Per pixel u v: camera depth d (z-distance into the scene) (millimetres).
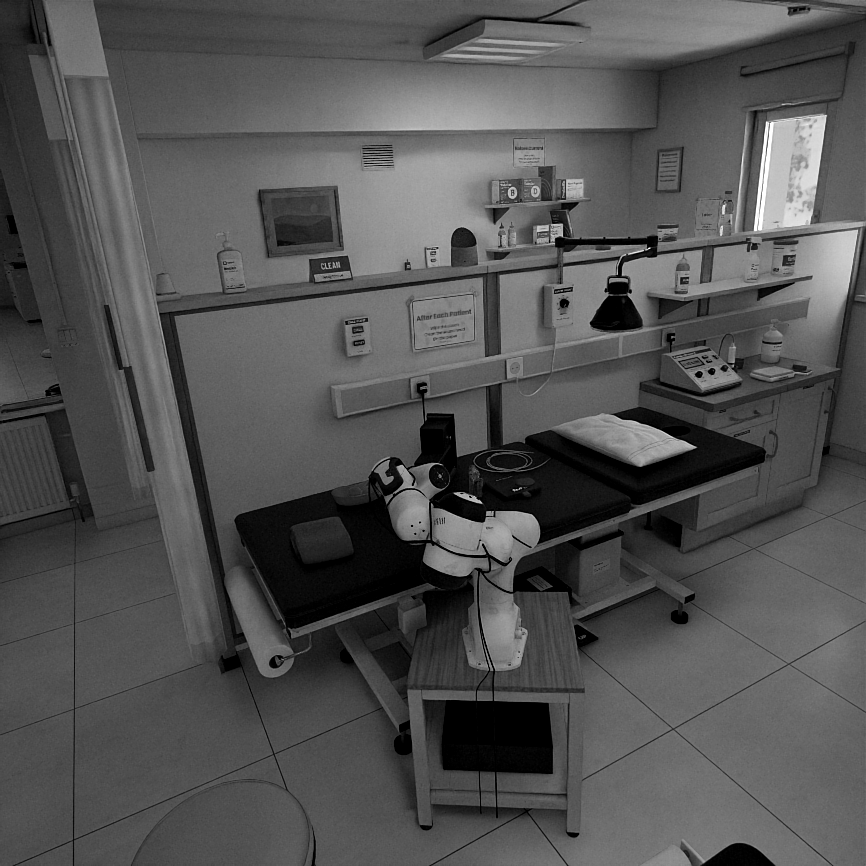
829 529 3280
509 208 4491
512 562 1700
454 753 1837
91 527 3776
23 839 1896
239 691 2425
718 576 2948
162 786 2044
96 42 1583
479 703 1965
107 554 3464
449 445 2437
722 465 2391
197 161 3668
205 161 3687
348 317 2362
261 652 1801
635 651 2508
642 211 5111
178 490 1956
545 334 2811
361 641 2435
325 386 2396
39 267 3239
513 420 2862
